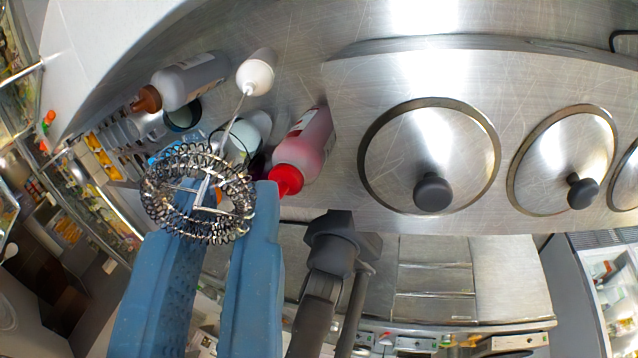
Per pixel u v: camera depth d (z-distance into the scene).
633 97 0.063
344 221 0.670
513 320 0.852
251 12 0.283
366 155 0.196
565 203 0.146
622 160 0.093
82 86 0.195
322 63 0.159
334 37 0.282
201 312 2.019
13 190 1.626
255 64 0.142
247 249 0.057
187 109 0.440
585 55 0.091
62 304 1.726
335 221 0.688
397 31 0.251
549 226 0.177
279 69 0.338
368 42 0.239
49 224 3.281
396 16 0.238
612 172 0.107
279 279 0.054
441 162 0.167
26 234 1.803
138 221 2.365
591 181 0.096
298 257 1.734
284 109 0.387
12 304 0.930
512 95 0.123
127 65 0.239
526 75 0.110
